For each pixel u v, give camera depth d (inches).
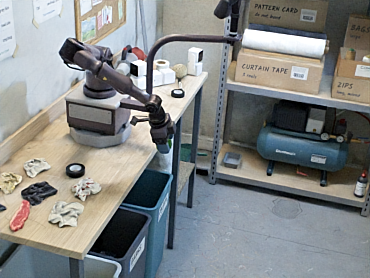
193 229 113.60
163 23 132.64
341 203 121.99
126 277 79.16
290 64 111.83
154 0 122.71
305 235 114.11
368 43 114.60
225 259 105.57
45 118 79.47
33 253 77.96
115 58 103.24
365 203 120.07
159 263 102.21
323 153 120.78
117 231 88.60
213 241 110.39
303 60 111.83
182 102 91.69
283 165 132.84
